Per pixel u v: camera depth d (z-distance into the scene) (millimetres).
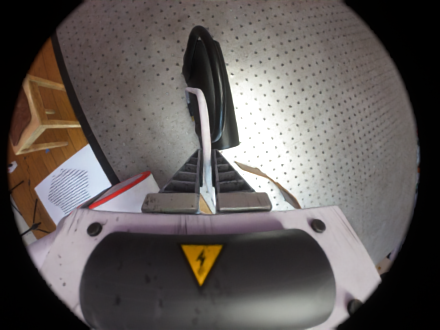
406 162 379
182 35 280
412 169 390
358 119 336
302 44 292
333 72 307
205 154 110
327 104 325
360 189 383
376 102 327
